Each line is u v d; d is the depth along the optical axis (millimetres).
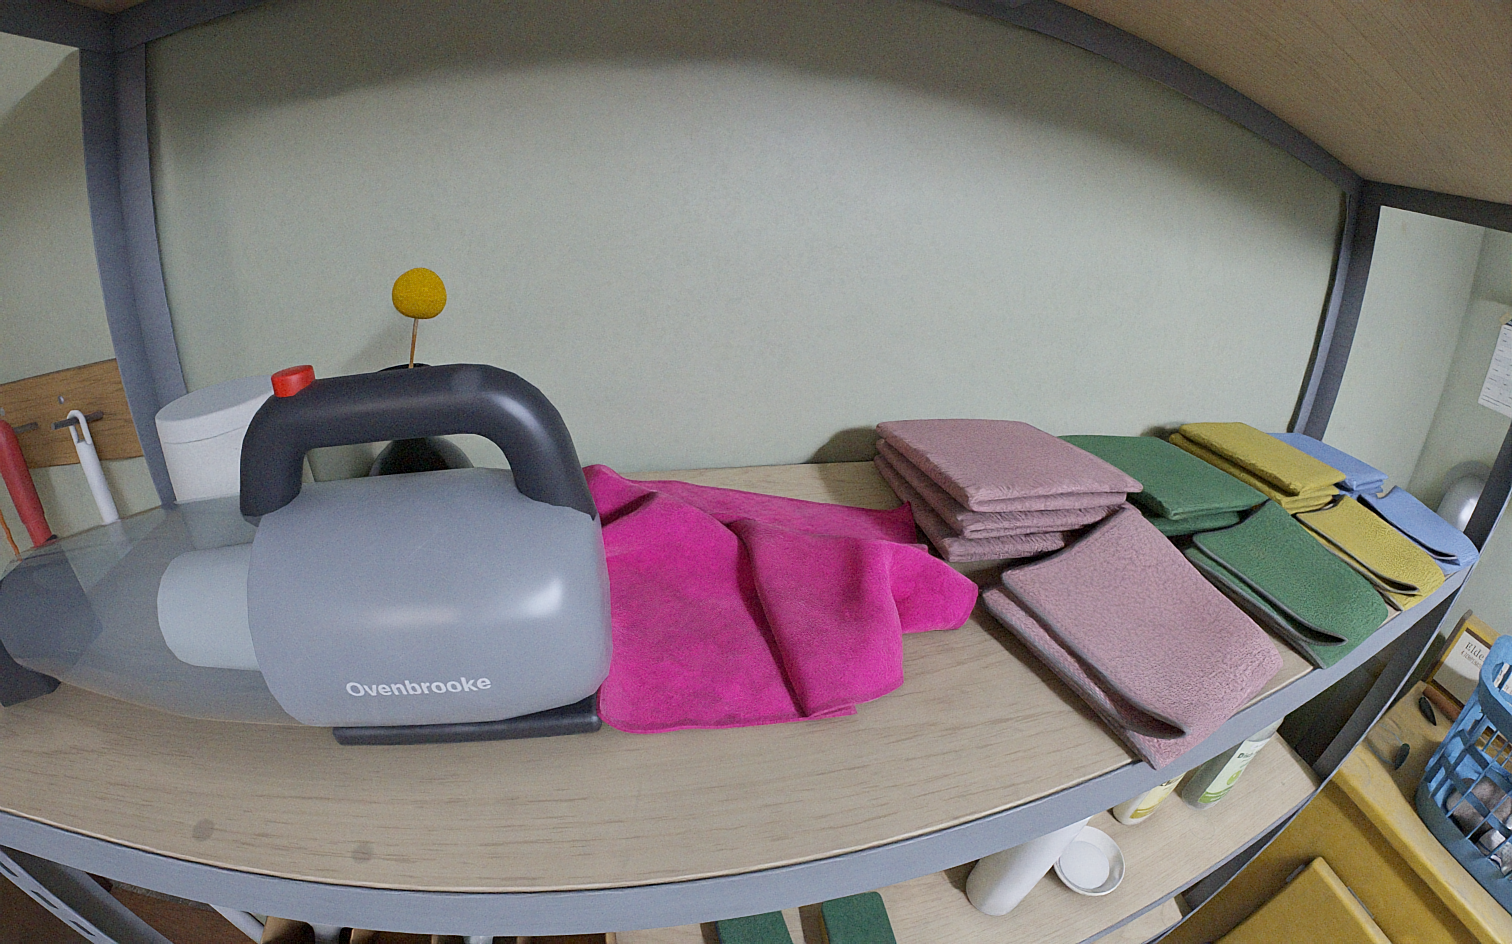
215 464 271
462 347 398
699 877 171
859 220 411
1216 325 520
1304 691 249
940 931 469
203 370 352
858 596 276
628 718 229
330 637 160
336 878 147
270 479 166
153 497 383
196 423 257
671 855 177
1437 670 650
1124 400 538
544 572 181
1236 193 448
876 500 424
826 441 493
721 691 246
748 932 453
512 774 201
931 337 466
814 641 262
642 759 214
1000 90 376
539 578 180
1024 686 252
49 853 122
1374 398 668
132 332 300
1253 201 455
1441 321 641
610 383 434
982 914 481
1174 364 531
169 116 257
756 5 324
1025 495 317
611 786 201
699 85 346
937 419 458
